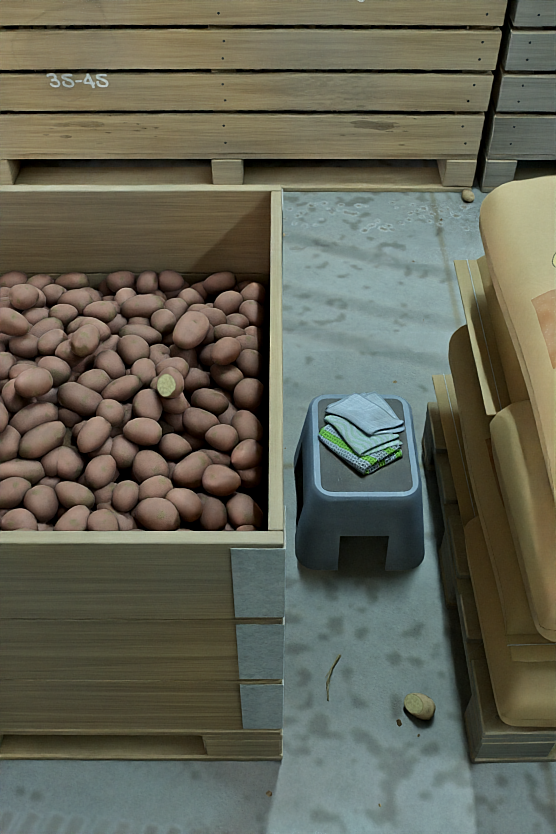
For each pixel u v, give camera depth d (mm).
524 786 1631
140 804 1609
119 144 2773
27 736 1671
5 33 2505
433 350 2408
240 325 1649
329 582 1923
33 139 2758
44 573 1171
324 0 2439
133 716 1514
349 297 2554
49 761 1661
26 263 1762
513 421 1424
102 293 1754
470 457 1657
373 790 1627
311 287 2583
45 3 2443
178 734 1567
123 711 1498
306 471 1916
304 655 1808
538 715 1479
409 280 2605
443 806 1608
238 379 1520
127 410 1466
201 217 1682
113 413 1430
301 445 2046
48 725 1543
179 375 1438
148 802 1612
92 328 1510
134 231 1705
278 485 1180
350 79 2613
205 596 1215
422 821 1590
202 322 1555
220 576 1177
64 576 1177
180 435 1481
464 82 2619
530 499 1327
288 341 2430
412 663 1797
